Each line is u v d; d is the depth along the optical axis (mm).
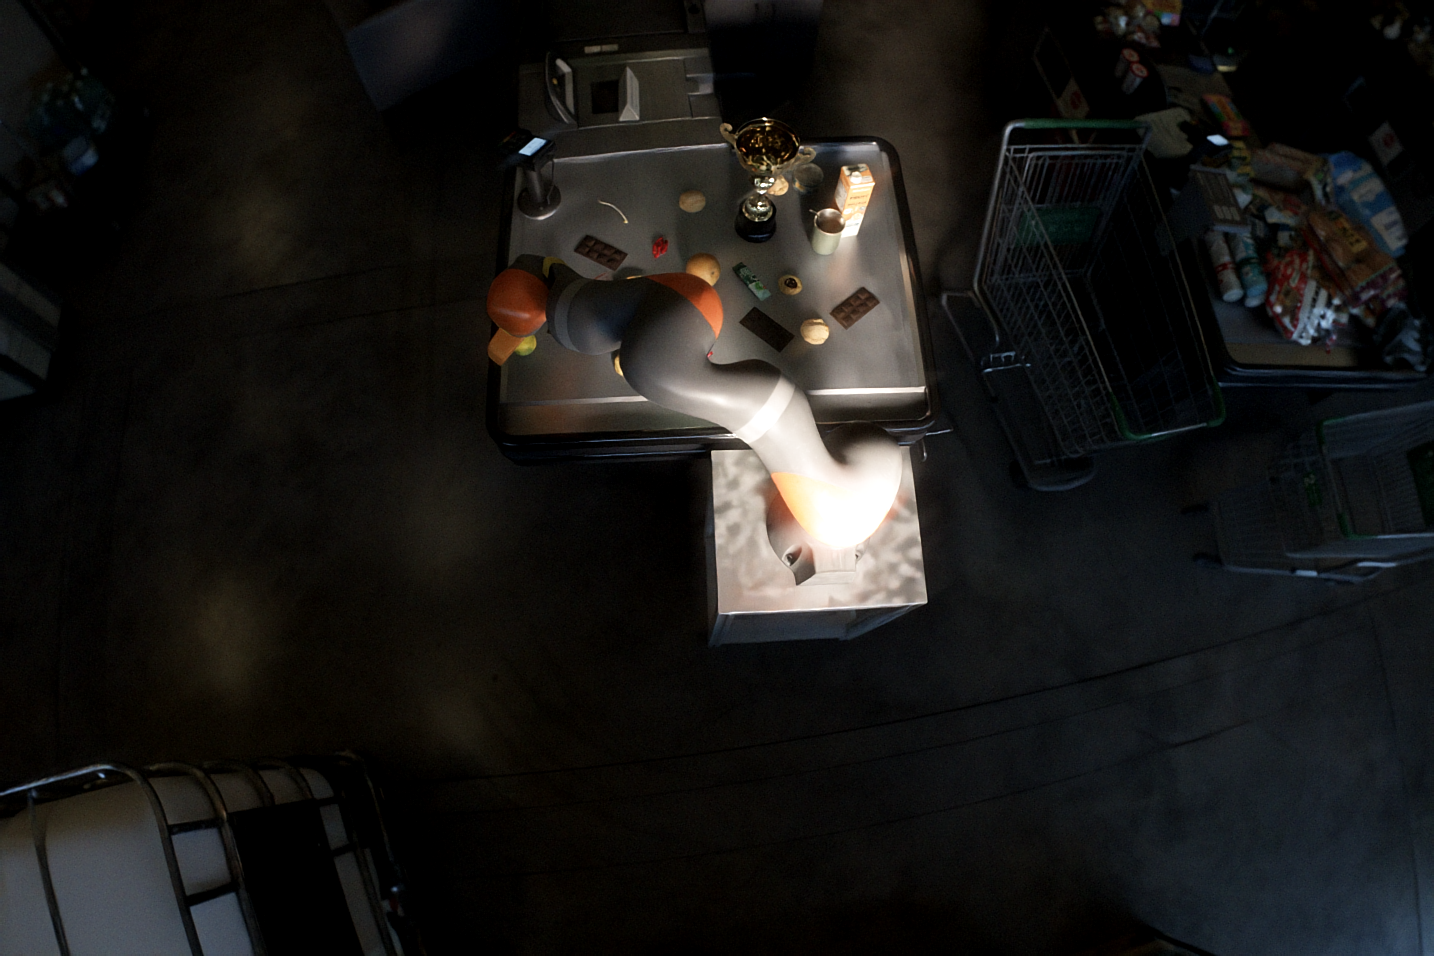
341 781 1915
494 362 1748
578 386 1779
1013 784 2343
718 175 2008
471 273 2825
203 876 1182
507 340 1561
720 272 1904
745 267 1894
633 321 1185
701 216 1958
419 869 2134
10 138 2573
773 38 2922
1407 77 2596
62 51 2845
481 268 2834
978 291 2446
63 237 2617
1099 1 2440
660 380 1162
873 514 1286
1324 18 3482
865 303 1899
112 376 2590
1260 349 1985
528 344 1752
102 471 2459
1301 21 3802
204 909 1143
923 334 1849
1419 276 2777
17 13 2463
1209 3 2759
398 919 1993
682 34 2182
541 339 1812
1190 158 2038
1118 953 2047
